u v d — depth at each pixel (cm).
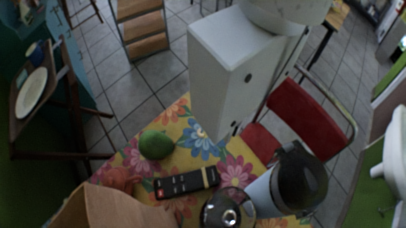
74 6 230.6
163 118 50.3
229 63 8.2
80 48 173.8
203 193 41.7
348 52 196.9
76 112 61.9
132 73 154.8
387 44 171.0
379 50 192.1
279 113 65.4
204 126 15.5
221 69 8.6
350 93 159.3
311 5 6.7
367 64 192.7
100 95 143.2
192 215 39.2
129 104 139.8
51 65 53.6
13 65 54.2
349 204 98.2
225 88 9.3
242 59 8.4
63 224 8.1
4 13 53.4
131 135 127.8
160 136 41.3
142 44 163.8
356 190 100.3
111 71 156.0
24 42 54.5
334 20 88.3
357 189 99.7
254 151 77.8
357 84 167.9
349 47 204.1
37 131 76.5
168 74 154.9
